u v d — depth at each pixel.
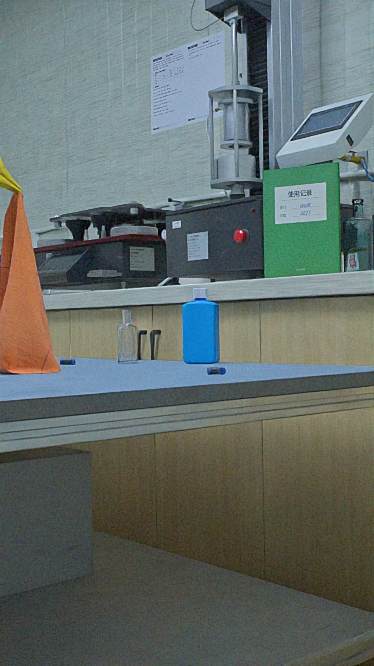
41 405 1.098
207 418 1.298
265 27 2.399
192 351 1.968
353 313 1.839
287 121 2.406
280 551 2.017
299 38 2.439
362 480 1.831
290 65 2.415
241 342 2.101
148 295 2.333
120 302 2.431
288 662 1.415
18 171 4.184
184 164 3.245
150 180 3.403
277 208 2.060
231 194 2.353
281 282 1.961
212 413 1.316
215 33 3.099
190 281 2.735
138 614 1.666
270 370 1.632
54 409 1.111
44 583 1.859
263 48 2.412
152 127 3.384
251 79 2.454
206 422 1.296
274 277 2.066
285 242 2.051
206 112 3.143
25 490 1.830
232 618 1.633
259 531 2.068
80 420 1.149
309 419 1.940
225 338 2.144
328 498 1.903
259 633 1.551
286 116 2.399
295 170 2.036
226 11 2.367
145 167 3.426
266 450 2.044
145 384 1.309
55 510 1.878
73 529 1.908
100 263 2.778
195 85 3.186
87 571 1.932
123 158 3.535
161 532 2.354
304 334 1.946
